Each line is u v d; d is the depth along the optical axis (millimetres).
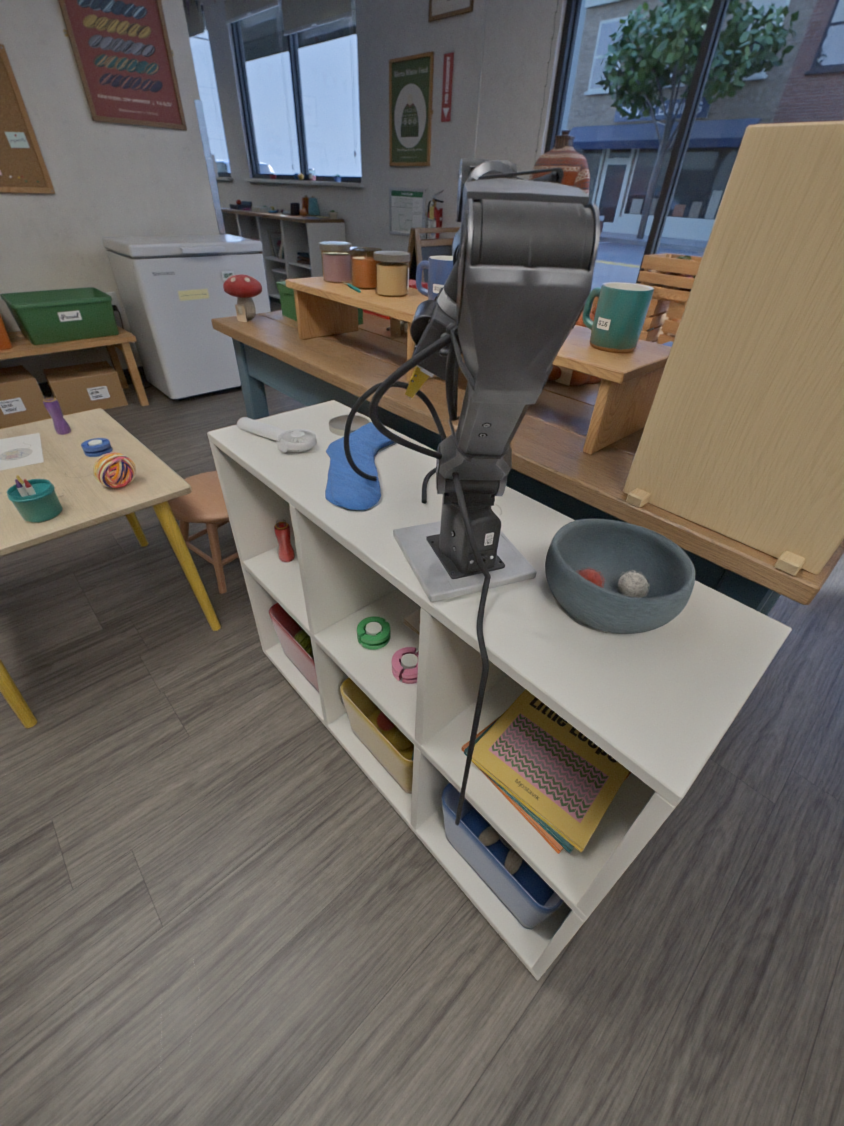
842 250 455
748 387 554
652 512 683
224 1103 736
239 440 940
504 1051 792
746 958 901
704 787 1160
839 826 1099
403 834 1051
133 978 847
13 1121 715
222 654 1430
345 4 3787
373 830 1056
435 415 702
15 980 839
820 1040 816
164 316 2694
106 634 1476
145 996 829
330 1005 828
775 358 525
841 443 512
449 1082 762
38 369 2878
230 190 6085
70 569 1711
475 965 878
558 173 350
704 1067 785
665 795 424
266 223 5173
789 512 574
